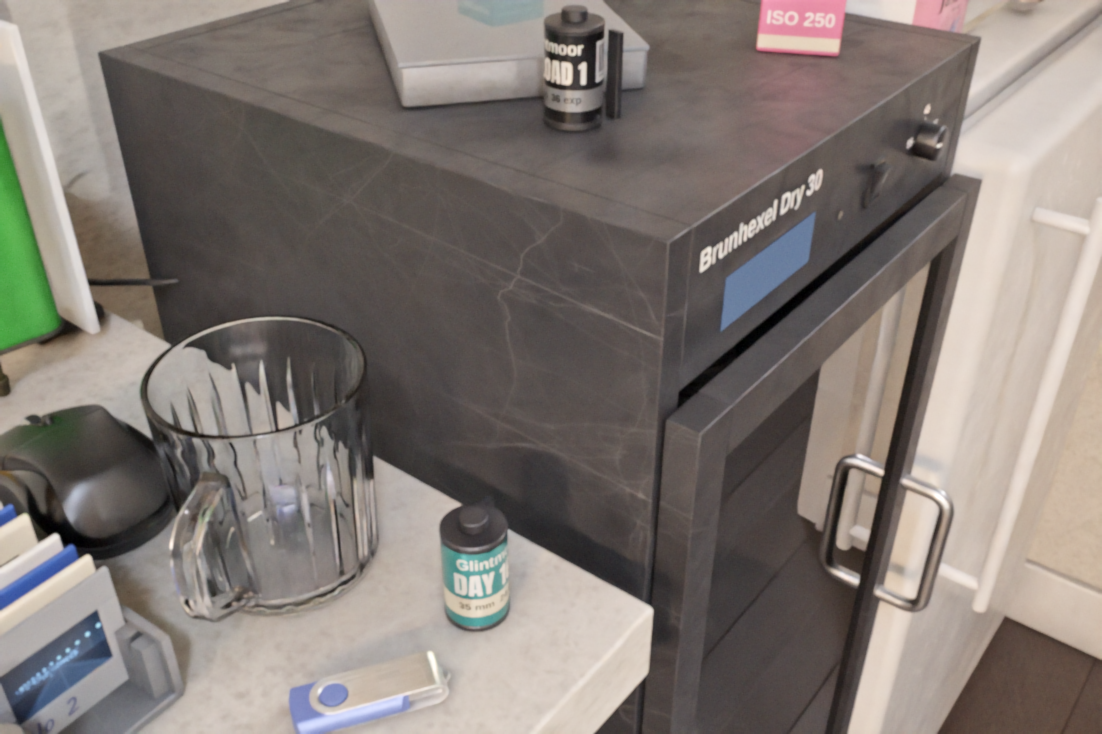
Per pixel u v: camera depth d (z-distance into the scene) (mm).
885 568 741
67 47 770
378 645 395
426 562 431
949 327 685
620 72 434
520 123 452
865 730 897
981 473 850
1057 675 1370
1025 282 720
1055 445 1180
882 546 715
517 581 422
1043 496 1262
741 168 412
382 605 412
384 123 452
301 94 482
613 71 435
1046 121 659
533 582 422
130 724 361
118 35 797
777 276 446
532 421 448
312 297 511
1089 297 989
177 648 394
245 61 522
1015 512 762
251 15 589
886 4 687
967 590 1022
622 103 472
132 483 429
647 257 369
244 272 540
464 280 435
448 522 388
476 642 396
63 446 430
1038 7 861
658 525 430
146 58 526
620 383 405
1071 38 844
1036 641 1417
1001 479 947
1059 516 1351
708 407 407
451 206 421
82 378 542
